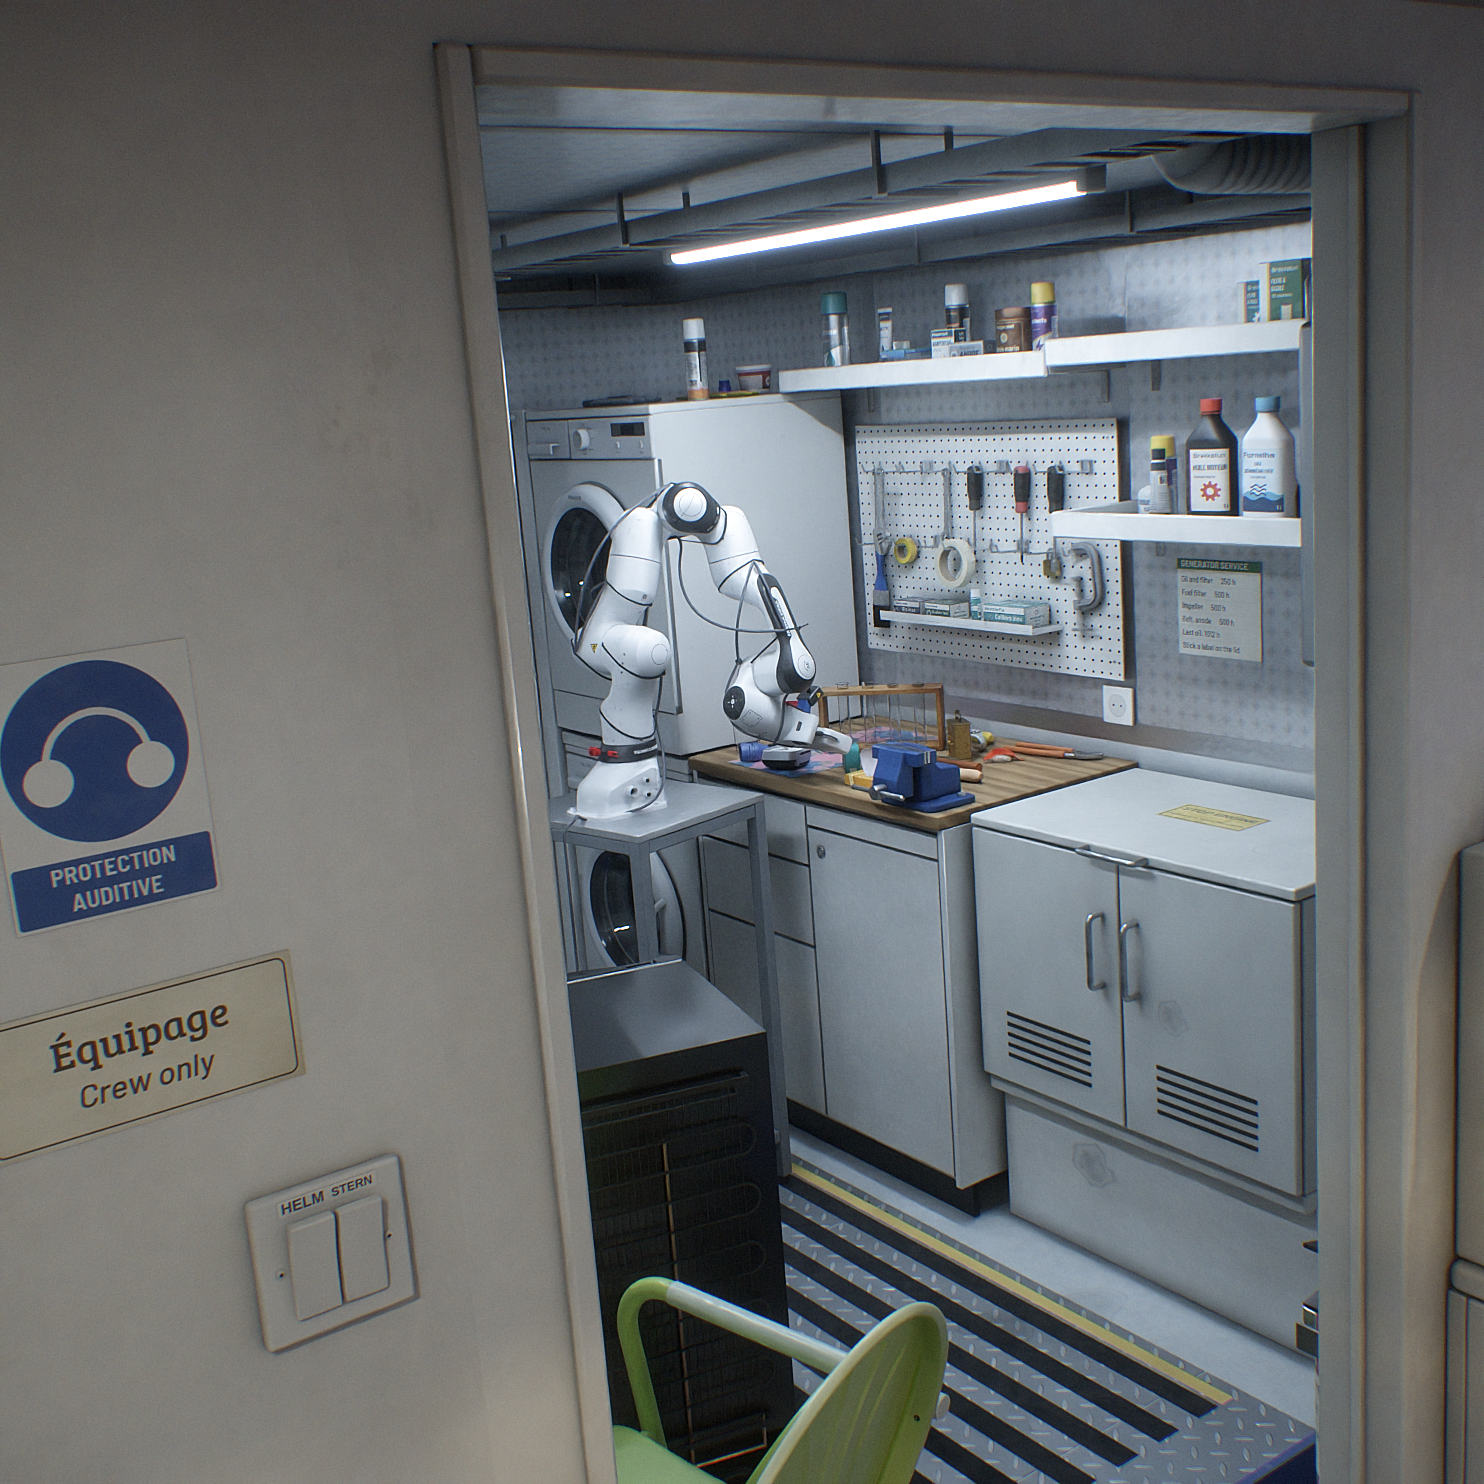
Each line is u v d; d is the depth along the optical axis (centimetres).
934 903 350.4
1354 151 139.2
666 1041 255.1
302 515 87.9
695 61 97.1
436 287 90.6
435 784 94.3
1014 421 384.6
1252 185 202.5
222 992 88.6
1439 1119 158.1
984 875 345.4
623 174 236.7
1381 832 149.9
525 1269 101.7
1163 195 339.5
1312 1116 294.1
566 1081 100.8
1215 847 310.1
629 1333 234.7
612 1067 247.9
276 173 85.0
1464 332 144.8
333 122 86.3
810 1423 166.2
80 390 80.9
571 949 480.8
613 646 357.2
